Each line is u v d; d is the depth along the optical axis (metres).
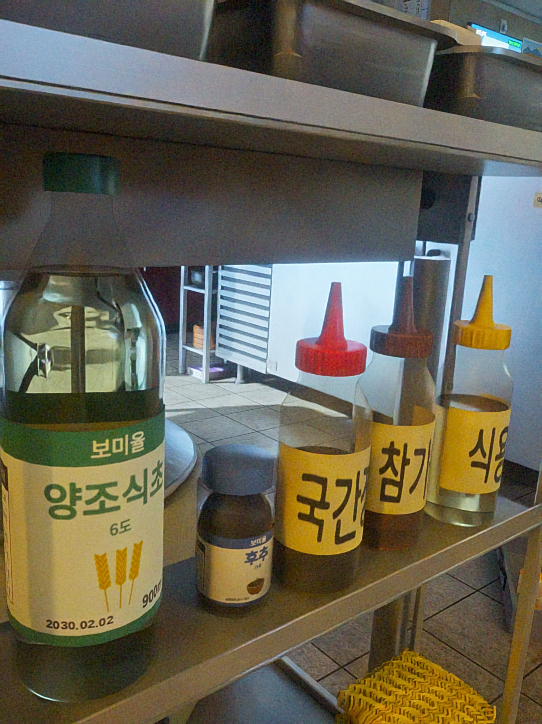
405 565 0.483
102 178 0.296
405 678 0.636
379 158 0.444
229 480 0.388
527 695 1.080
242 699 0.847
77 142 0.365
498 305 1.722
